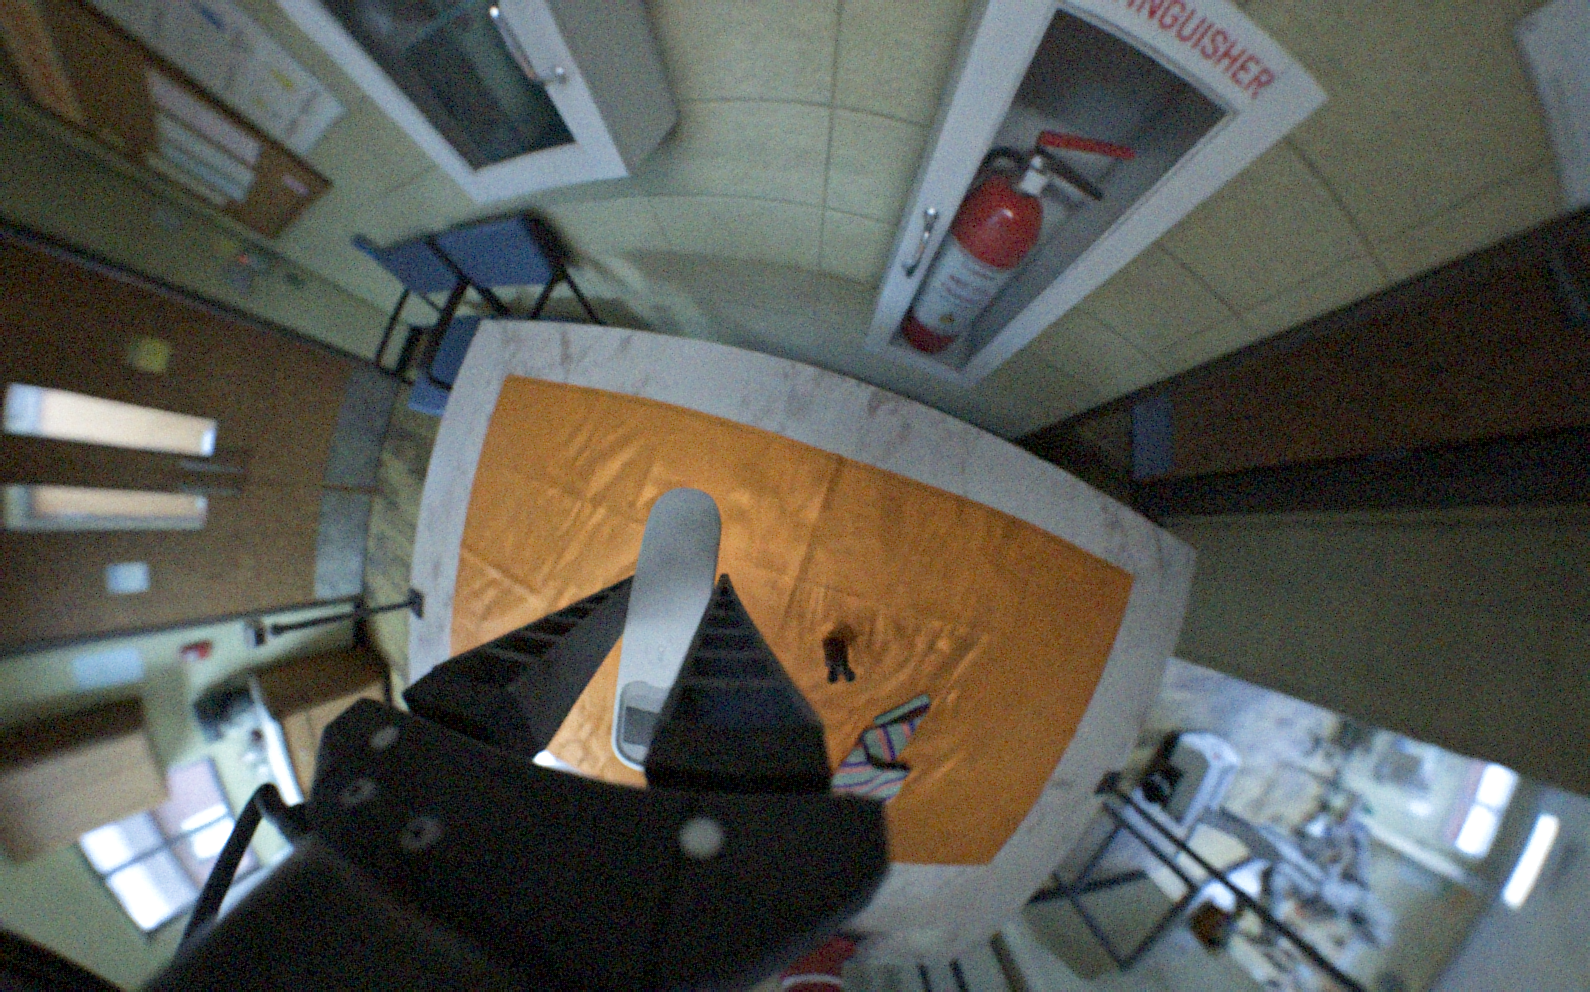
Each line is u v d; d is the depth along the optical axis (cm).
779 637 42.6
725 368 44.4
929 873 39.1
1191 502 80.6
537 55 11.3
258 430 59.5
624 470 44.6
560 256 71.2
